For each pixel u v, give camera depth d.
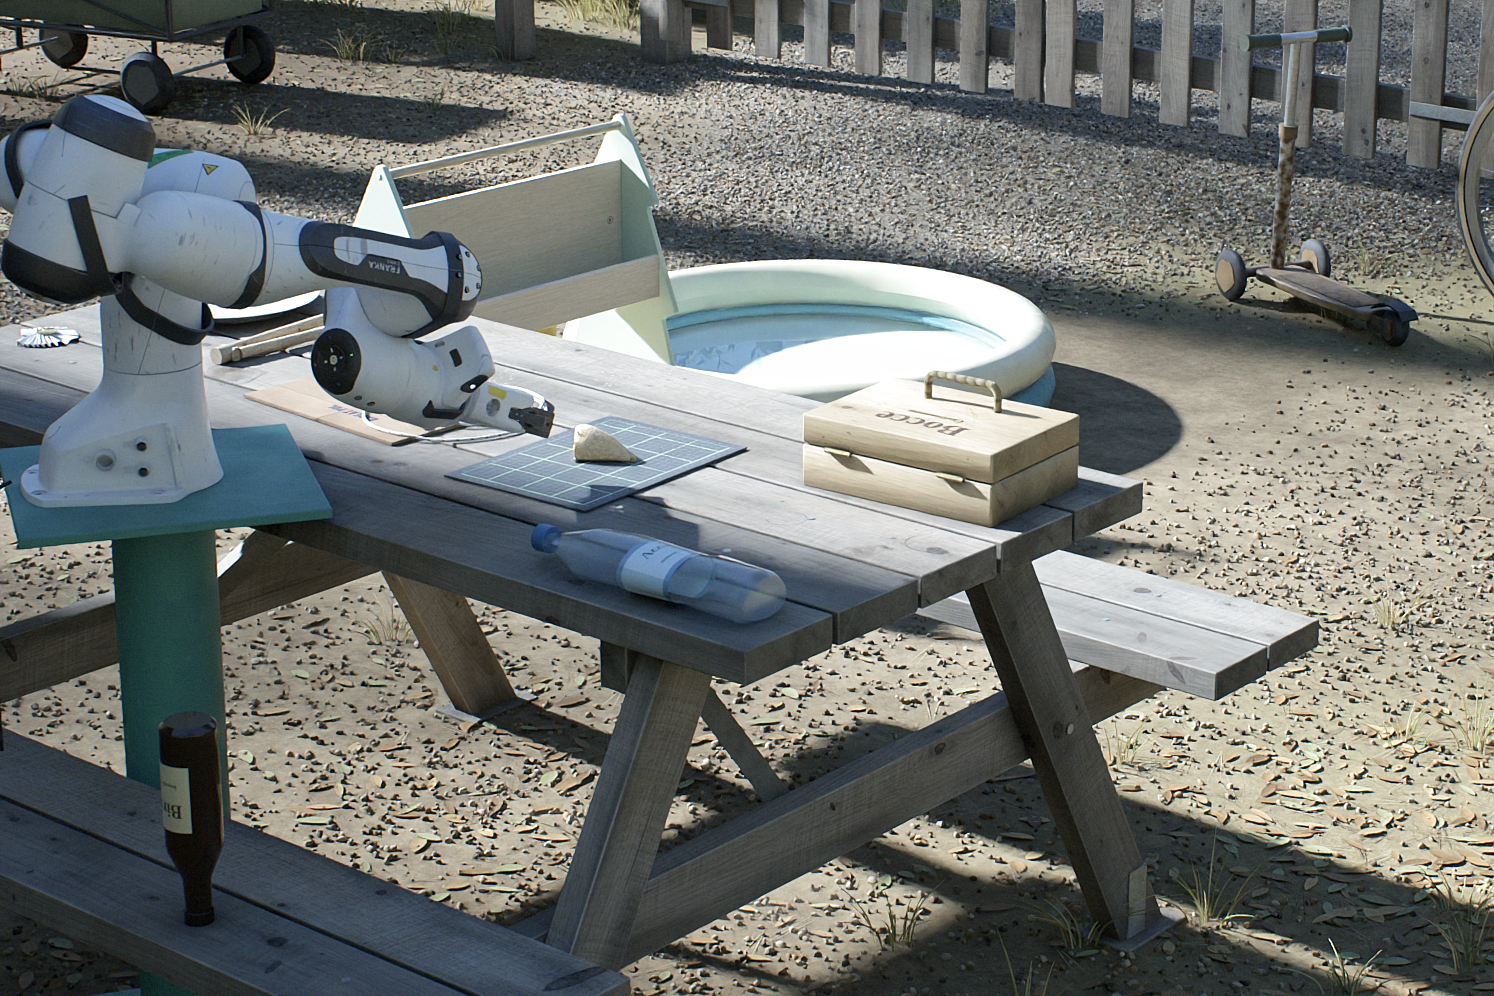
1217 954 4.281
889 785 3.884
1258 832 4.657
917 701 5.120
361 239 3.417
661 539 3.621
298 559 4.613
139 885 3.430
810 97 9.682
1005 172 8.750
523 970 3.257
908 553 3.590
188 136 8.999
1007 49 9.268
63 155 3.236
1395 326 7.115
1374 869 4.547
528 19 10.168
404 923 3.354
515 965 3.267
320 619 5.418
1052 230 8.113
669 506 3.739
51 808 3.615
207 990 3.266
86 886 3.425
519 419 3.691
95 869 3.465
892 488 3.741
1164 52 8.912
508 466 3.852
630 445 3.939
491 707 5.052
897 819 3.911
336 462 3.867
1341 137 9.254
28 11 9.405
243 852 3.513
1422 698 5.164
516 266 5.889
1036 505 3.752
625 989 3.242
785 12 9.752
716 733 3.842
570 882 3.430
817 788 3.802
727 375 6.201
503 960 3.277
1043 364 6.482
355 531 3.636
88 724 4.965
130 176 3.262
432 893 4.416
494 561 3.542
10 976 4.166
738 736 3.840
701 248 7.901
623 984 3.238
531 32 10.189
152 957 3.313
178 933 3.323
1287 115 7.402
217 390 4.144
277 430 3.887
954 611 4.317
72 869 3.464
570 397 4.141
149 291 3.585
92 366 4.238
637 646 3.393
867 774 3.846
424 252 3.484
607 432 3.988
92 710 5.017
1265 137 9.252
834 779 3.828
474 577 3.528
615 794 3.429
